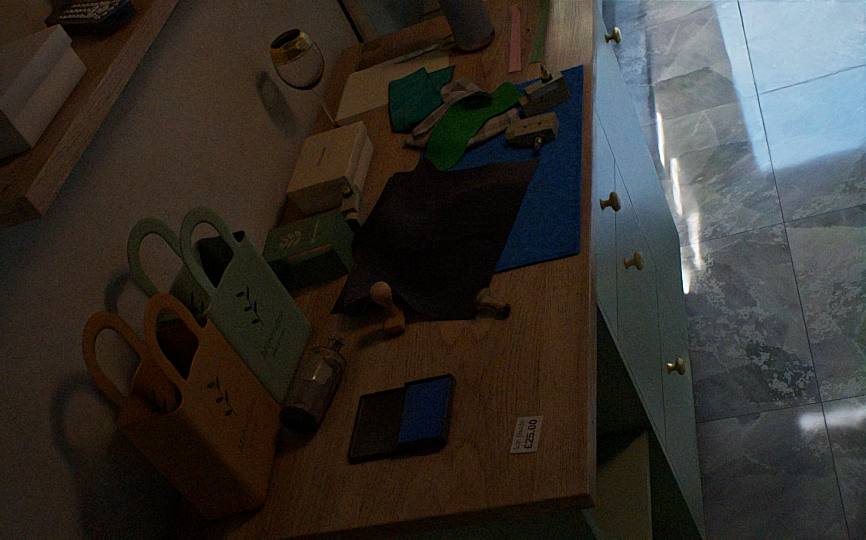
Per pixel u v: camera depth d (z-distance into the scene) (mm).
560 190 1553
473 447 1250
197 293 1465
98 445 1299
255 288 1442
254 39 1939
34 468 1191
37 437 1206
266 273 1470
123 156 1481
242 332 1400
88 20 1263
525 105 1720
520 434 1232
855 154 2645
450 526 1208
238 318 1396
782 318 2349
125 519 1315
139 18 1257
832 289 2350
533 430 1228
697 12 3482
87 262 1357
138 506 1343
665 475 1750
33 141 1084
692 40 3367
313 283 1655
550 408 1244
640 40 3504
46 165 1033
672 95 3184
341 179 1751
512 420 1255
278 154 1926
